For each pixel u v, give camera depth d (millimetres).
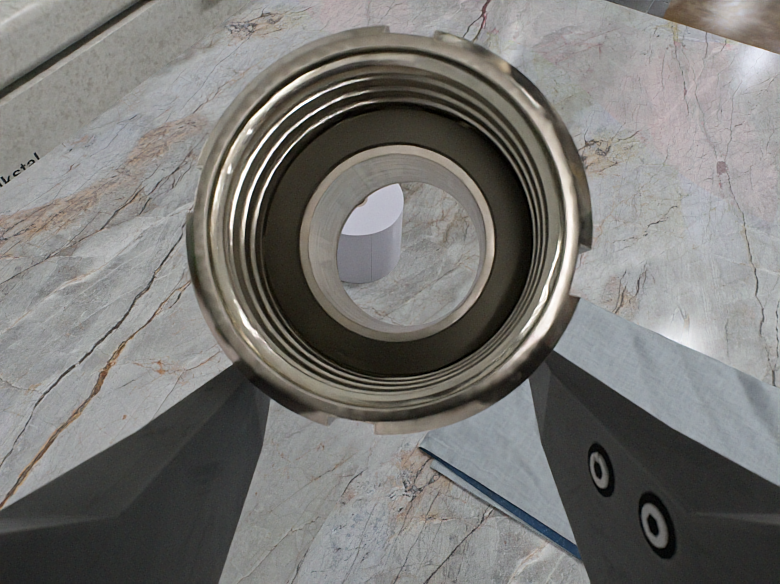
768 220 465
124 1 610
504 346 95
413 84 106
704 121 529
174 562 85
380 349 120
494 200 118
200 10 710
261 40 579
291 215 122
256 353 98
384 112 120
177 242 439
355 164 123
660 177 489
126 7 617
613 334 398
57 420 361
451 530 331
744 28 1257
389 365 120
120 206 457
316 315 121
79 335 394
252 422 112
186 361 385
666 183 485
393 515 335
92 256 430
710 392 377
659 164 497
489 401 94
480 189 119
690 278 432
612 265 437
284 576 316
